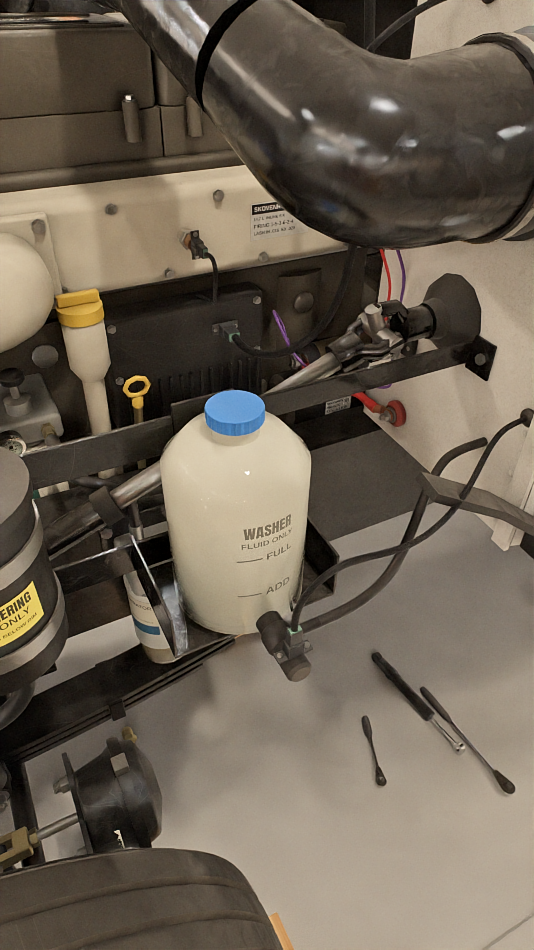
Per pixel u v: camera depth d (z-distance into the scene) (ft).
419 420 3.499
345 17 4.617
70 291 3.174
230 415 2.070
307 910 5.058
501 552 8.116
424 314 2.874
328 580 2.719
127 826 3.111
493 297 2.758
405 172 1.781
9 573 1.856
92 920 2.130
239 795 5.736
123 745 3.336
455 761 6.008
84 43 2.902
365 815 5.620
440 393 3.269
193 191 3.173
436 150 1.767
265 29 1.798
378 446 4.118
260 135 1.852
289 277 4.037
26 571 1.937
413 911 5.064
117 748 3.265
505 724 6.305
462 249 2.843
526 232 2.211
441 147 1.767
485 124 1.792
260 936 2.683
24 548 1.888
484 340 2.860
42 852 3.894
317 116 1.748
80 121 3.077
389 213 1.864
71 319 2.914
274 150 1.844
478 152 1.806
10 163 3.045
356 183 1.804
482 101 1.786
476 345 2.914
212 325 3.716
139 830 3.088
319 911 5.054
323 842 5.445
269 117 1.809
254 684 6.605
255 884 5.193
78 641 6.979
